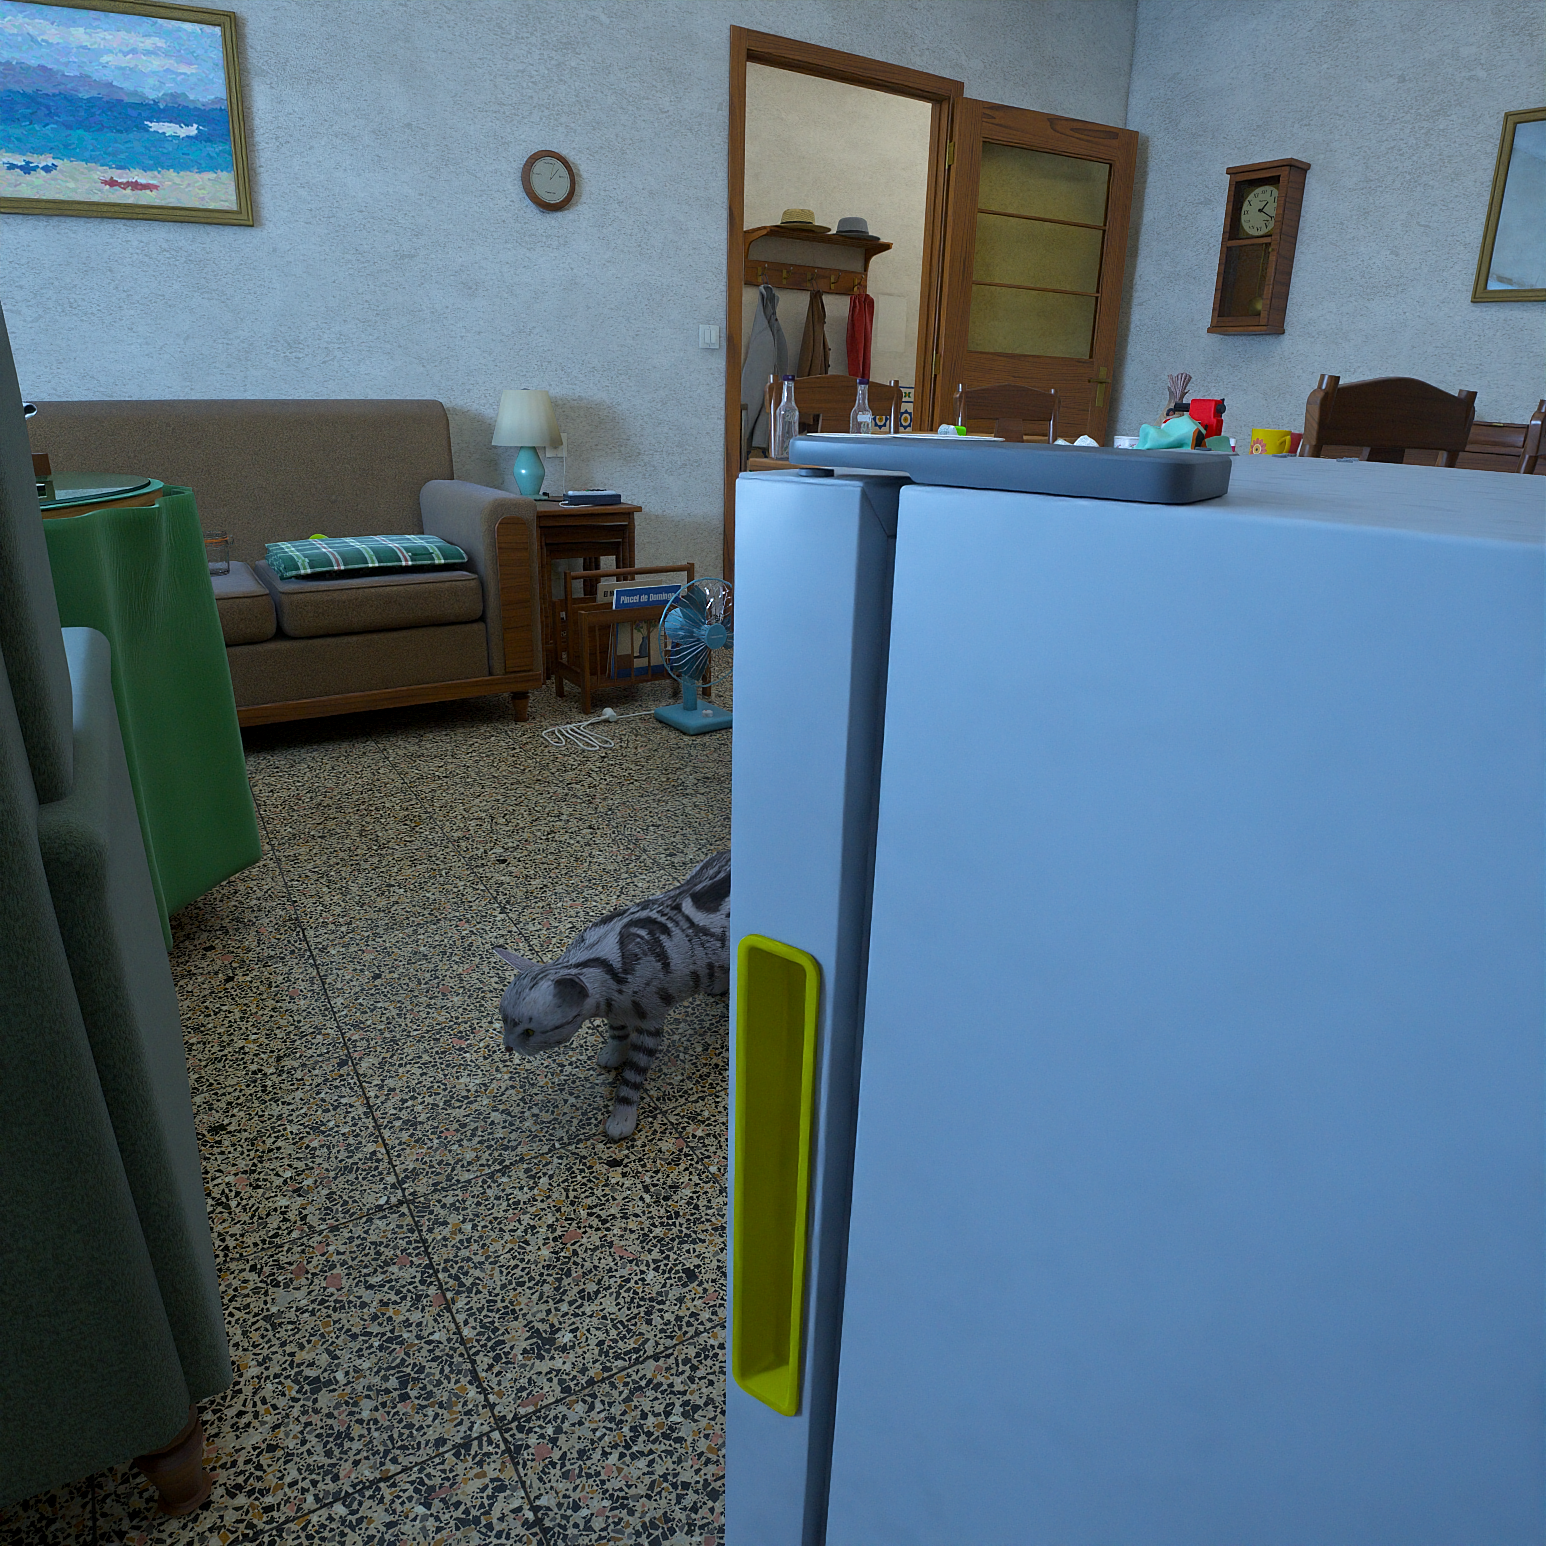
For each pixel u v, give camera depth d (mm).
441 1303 1024
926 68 3766
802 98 5370
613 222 3346
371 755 2589
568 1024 1188
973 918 272
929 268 4104
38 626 619
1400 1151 224
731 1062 342
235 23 2607
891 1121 309
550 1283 1054
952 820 267
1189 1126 252
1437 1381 232
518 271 3238
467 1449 875
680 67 3294
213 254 2781
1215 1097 246
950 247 3997
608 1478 856
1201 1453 277
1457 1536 239
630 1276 1067
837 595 268
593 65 3151
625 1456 876
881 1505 365
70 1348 681
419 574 2642
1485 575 186
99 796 689
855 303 5821
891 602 277
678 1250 1104
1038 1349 301
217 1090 1326
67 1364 684
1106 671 233
